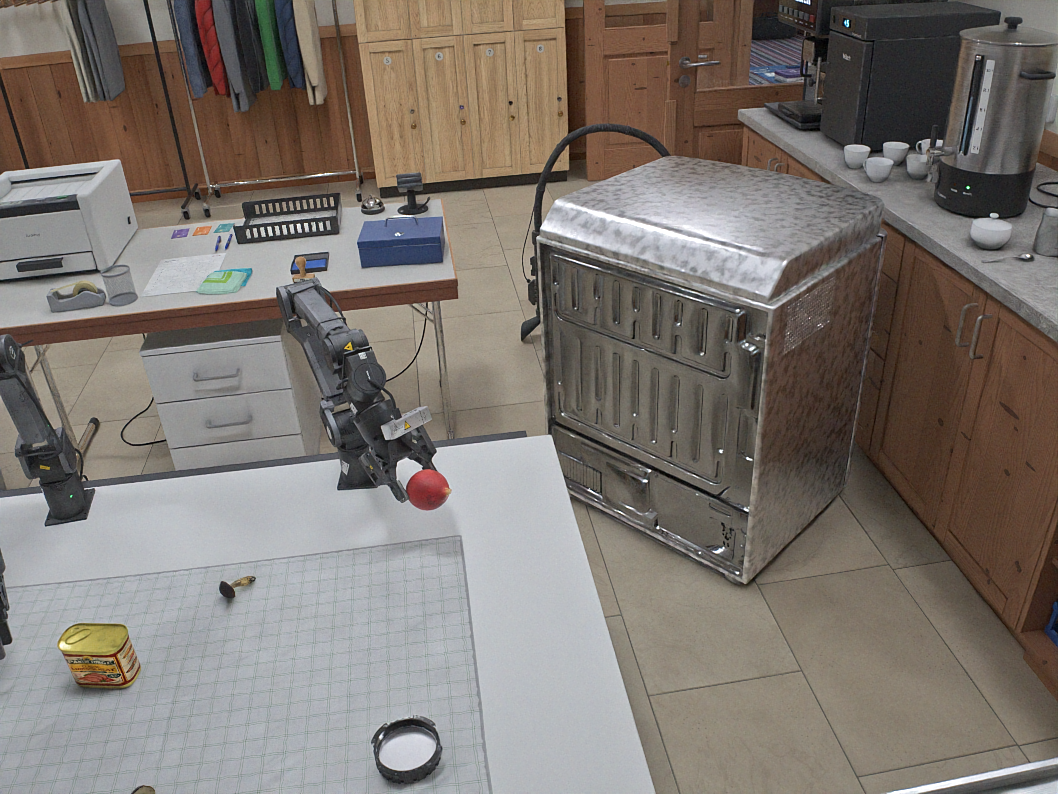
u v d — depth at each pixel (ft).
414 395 11.463
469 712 4.148
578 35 18.869
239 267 9.058
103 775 3.908
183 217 18.115
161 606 4.846
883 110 9.449
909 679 7.149
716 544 8.245
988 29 7.354
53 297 8.256
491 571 4.987
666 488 8.324
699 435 7.763
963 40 7.411
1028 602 6.855
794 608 7.914
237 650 4.545
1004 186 7.642
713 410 7.495
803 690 7.121
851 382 8.319
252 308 8.388
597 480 8.992
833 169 9.249
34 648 4.600
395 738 3.993
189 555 5.215
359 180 18.514
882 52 9.128
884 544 8.579
